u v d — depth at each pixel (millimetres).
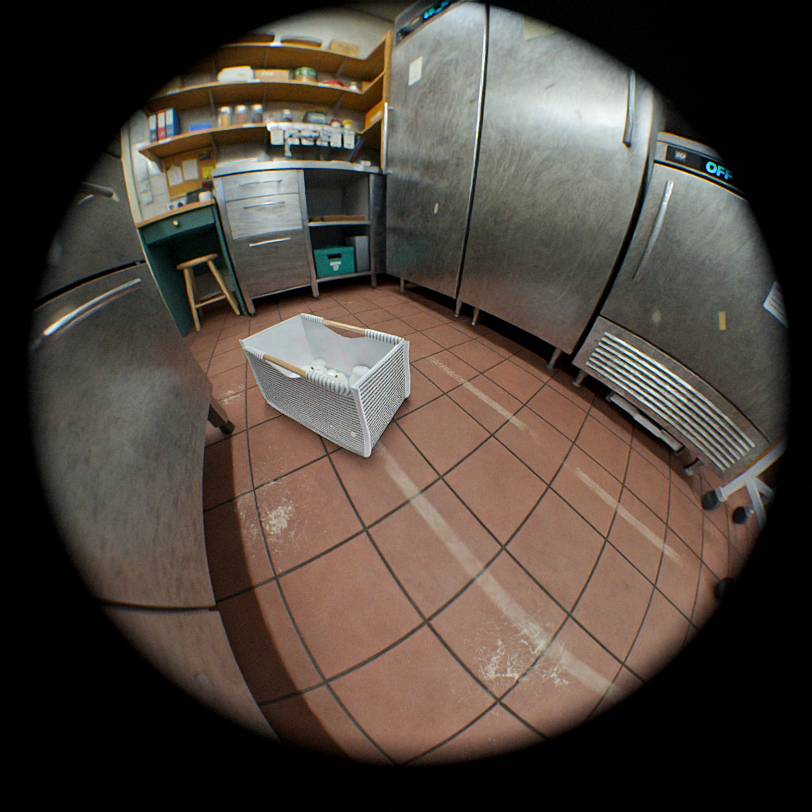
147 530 88
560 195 404
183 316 898
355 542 307
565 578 238
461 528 335
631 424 535
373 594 241
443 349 839
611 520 306
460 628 199
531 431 522
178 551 111
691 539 190
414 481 410
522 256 608
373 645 176
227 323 1029
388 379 441
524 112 309
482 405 597
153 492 120
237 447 425
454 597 241
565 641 148
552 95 214
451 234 812
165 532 109
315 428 487
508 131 388
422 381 670
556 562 265
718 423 219
